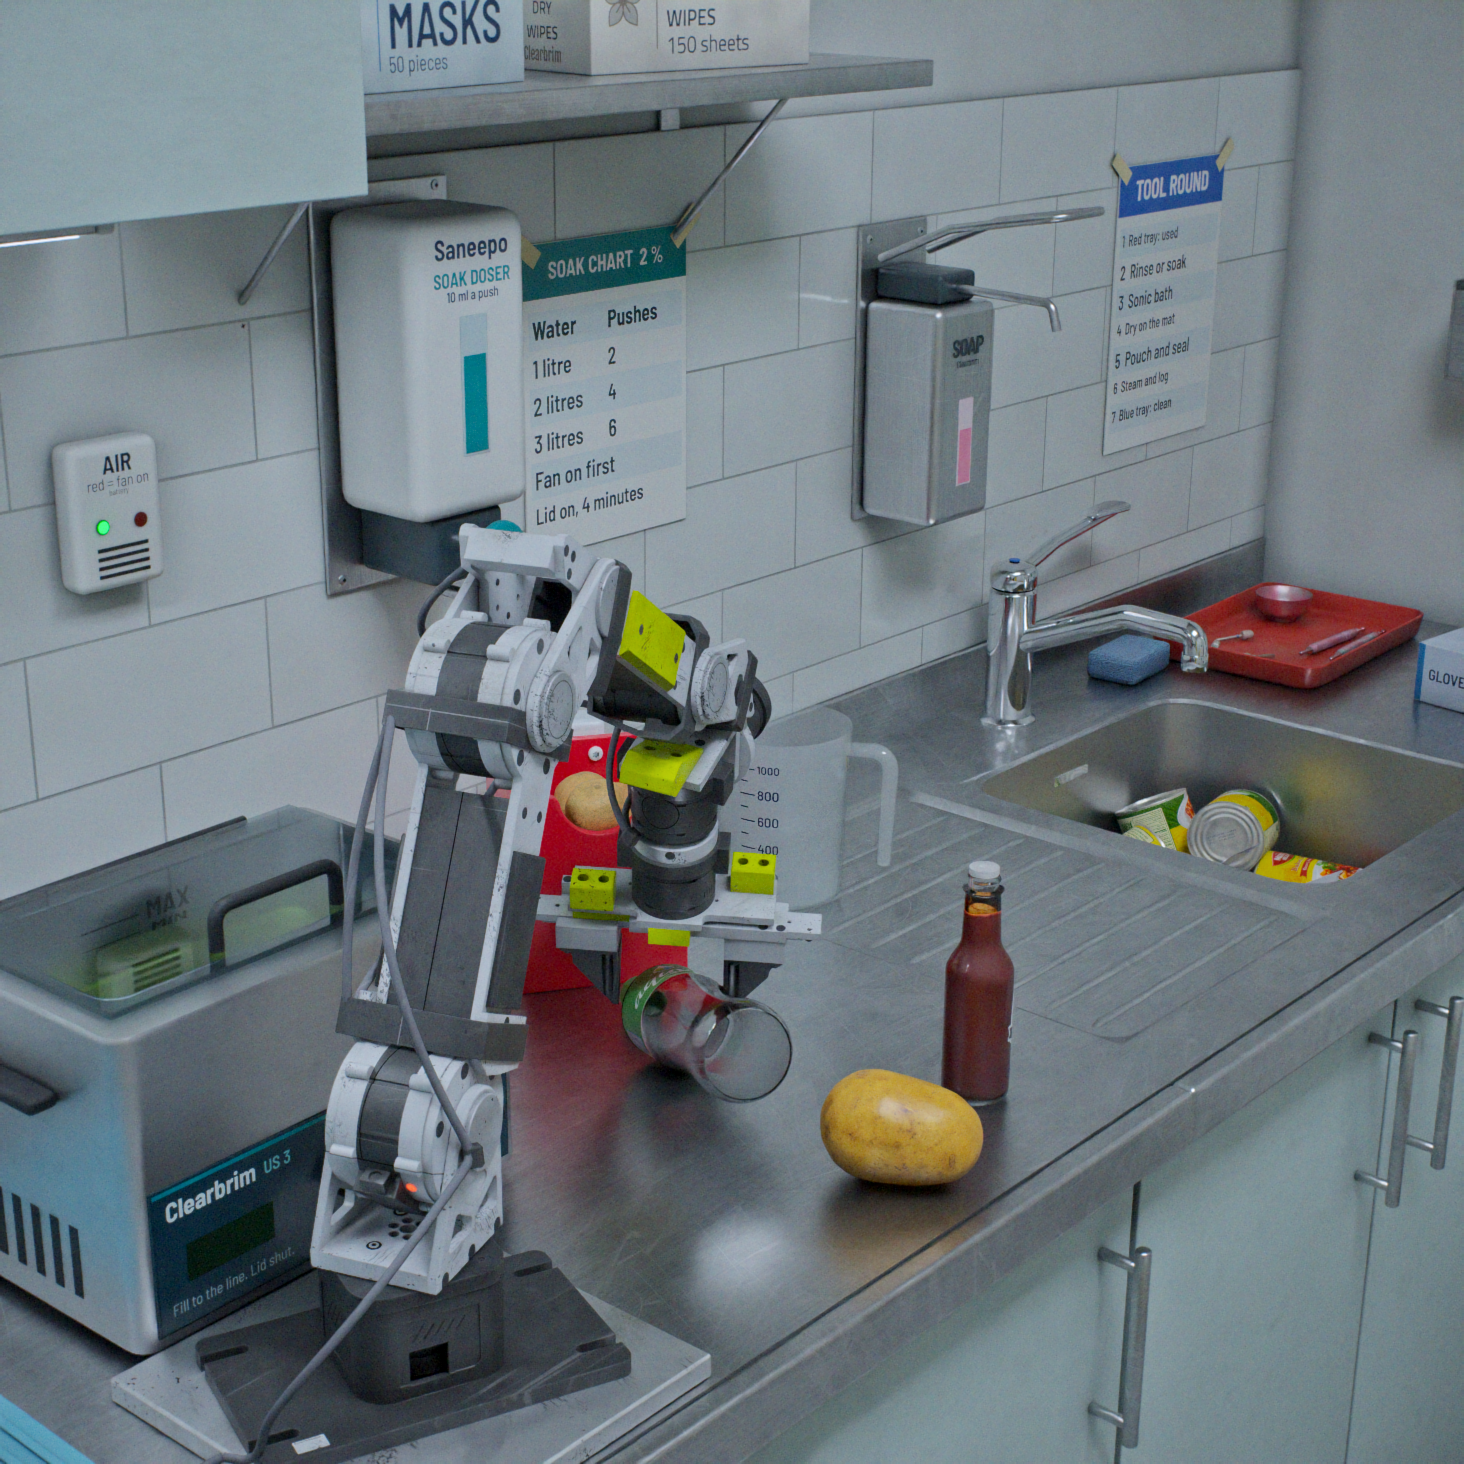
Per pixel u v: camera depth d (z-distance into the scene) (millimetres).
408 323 1652
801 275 2103
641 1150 1579
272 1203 1380
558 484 1927
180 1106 1311
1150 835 2346
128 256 1576
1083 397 2493
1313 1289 2004
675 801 1549
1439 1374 2288
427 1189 1248
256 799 1764
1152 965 1874
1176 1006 1805
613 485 1976
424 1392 1276
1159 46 2466
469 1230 1276
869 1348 1411
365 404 1700
